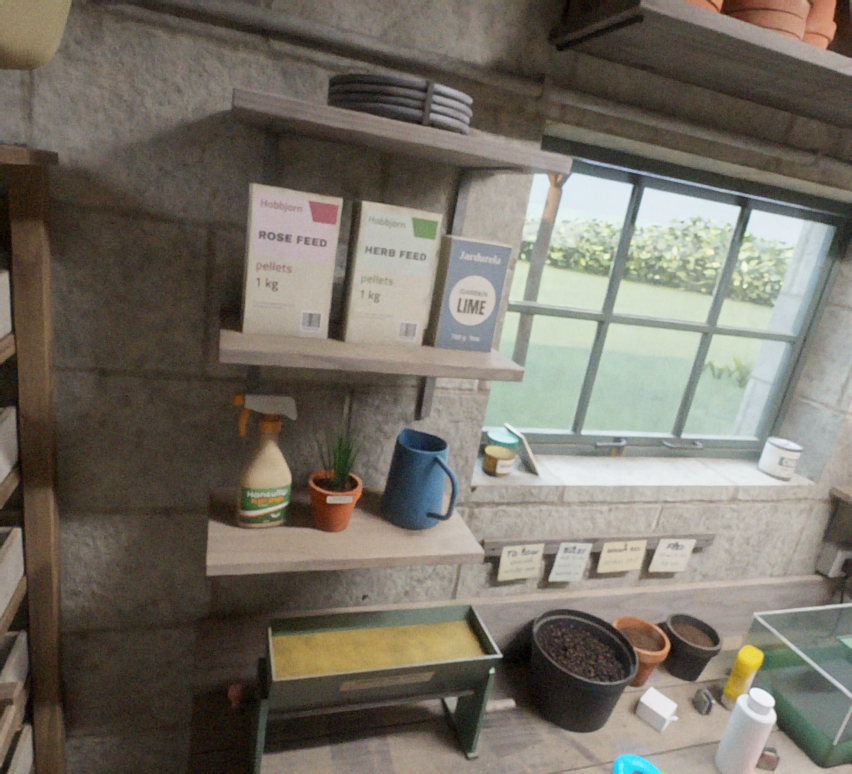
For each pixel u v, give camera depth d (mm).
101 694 1114
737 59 874
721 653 1524
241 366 985
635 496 1355
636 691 1351
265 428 890
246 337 797
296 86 871
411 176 964
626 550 1377
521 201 1035
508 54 945
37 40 415
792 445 1546
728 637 1592
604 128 1035
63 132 806
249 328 815
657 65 969
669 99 1053
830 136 1183
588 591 1398
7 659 916
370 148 902
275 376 1008
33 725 1093
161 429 981
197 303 931
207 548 864
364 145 866
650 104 1046
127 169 843
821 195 1388
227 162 877
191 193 877
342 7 855
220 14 797
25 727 1025
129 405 952
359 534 963
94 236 858
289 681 896
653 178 1268
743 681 1300
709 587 1504
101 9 774
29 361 833
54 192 826
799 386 1598
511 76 934
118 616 1071
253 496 907
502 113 974
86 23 774
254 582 1131
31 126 793
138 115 825
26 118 789
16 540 892
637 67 998
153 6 789
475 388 1133
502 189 1017
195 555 1076
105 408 943
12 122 786
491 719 1206
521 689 1297
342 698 996
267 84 859
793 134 1155
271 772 1023
